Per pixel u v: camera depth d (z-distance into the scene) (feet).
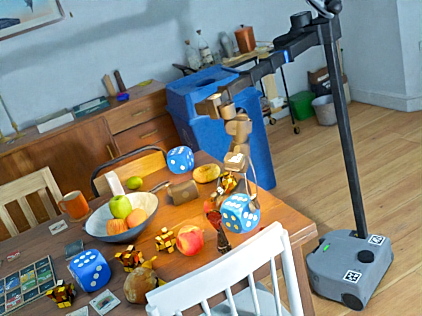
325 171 9.749
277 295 3.808
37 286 4.520
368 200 8.311
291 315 4.441
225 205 4.361
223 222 4.452
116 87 11.176
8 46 9.939
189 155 6.061
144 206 5.183
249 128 3.971
